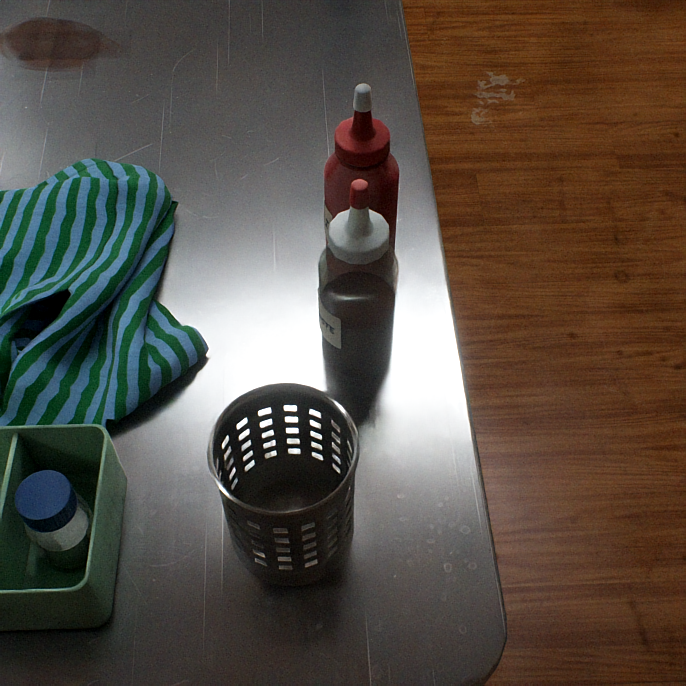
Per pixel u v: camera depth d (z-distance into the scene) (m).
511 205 1.913
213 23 1.053
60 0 1.079
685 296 1.773
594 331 1.724
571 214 1.898
